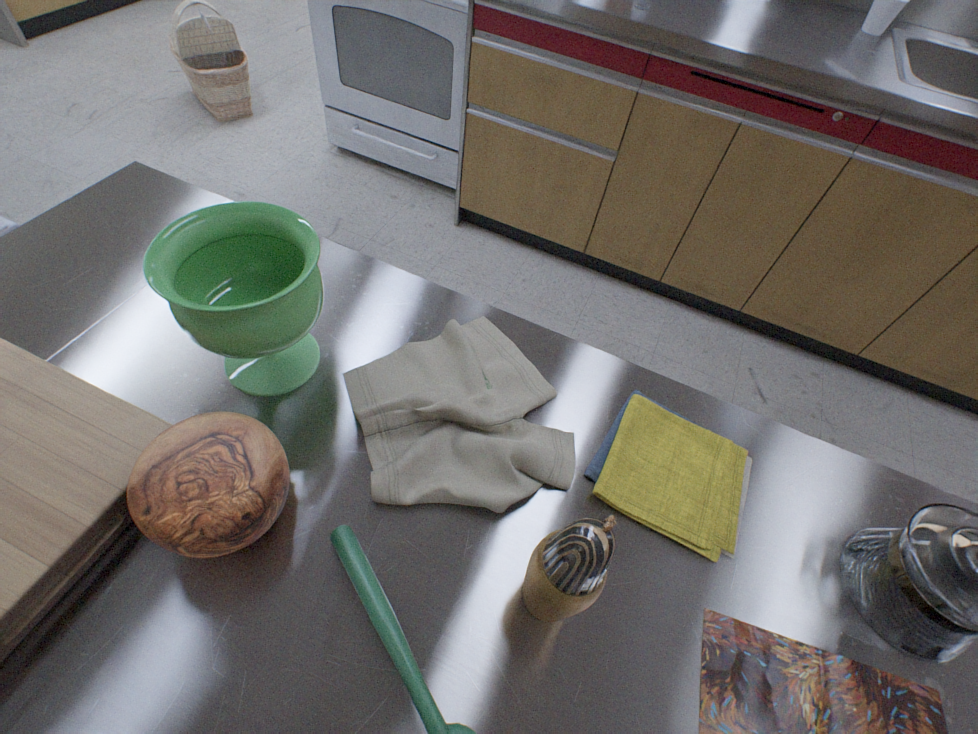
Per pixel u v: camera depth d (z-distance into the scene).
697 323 2.009
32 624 0.405
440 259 2.078
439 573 0.467
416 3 1.793
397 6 1.828
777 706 0.430
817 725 0.425
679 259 1.873
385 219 2.196
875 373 1.925
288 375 0.570
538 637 0.444
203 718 0.386
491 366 0.609
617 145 1.674
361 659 0.420
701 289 1.923
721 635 0.460
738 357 1.921
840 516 0.545
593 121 1.652
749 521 0.531
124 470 0.451
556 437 0.564
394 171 2.418
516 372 0.608
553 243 2.127
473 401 0.556
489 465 0.519
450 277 2.021
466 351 0.602
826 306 1.763
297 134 2.522
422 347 0.616
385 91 2.122
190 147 2.364
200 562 0.452
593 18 1.429
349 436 0.542
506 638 0.441
